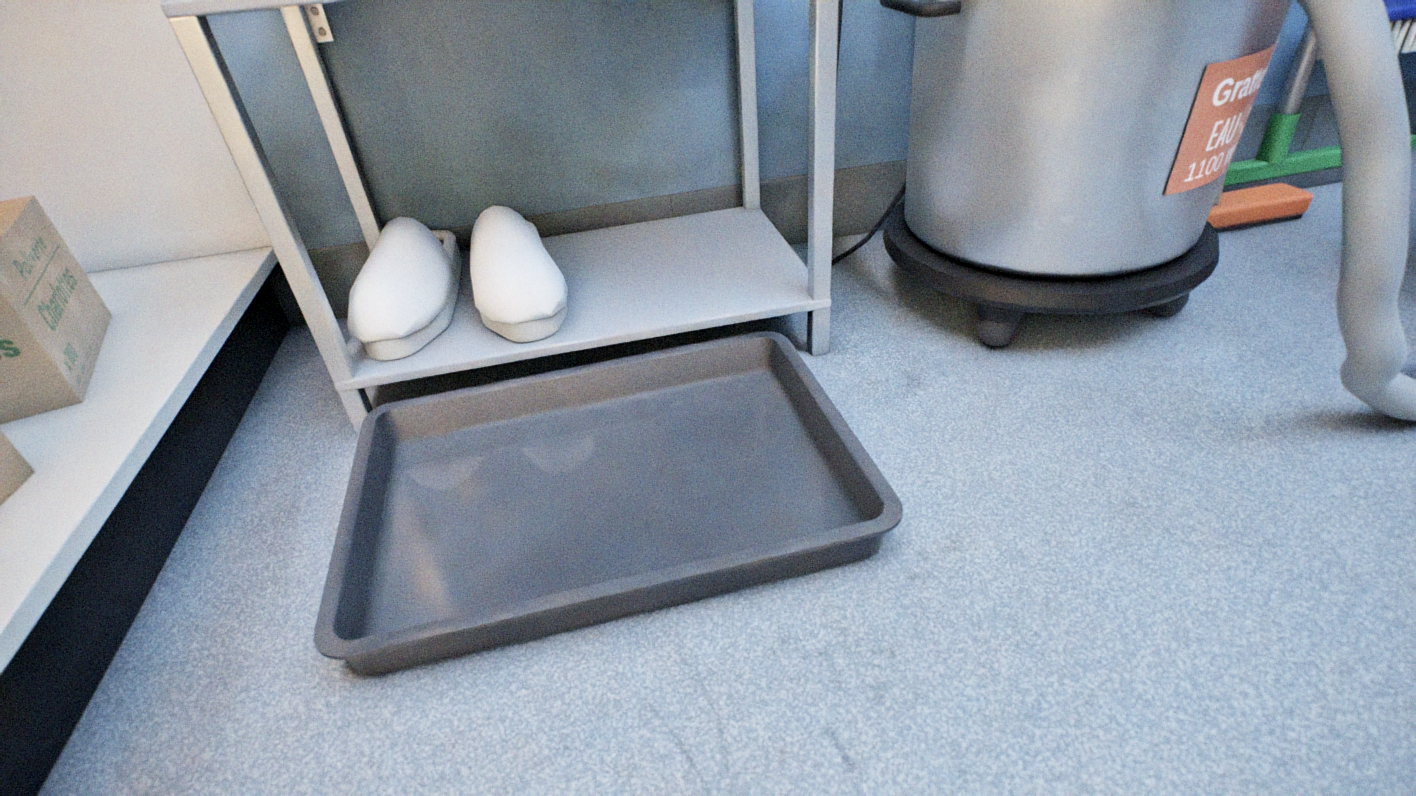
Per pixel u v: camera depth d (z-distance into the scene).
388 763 0.476
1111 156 0.654
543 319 0.753
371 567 0.605
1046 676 0.484
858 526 0.546
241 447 0.781
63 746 0.506
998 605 0.532
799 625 0.534
